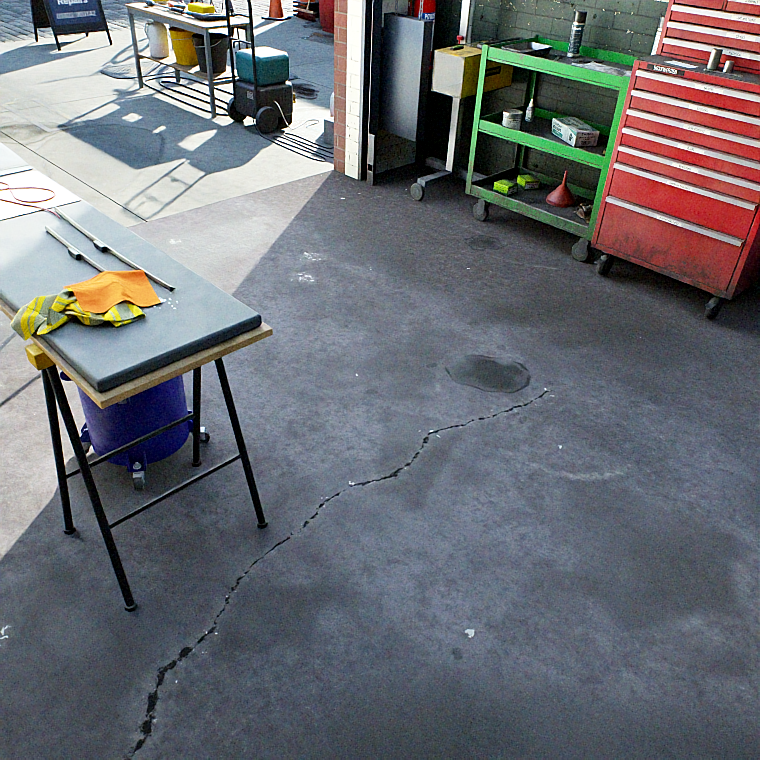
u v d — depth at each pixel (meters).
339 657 1.687
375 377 2.630
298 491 2.132
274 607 1.794
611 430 2.433
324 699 1.600
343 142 4.277
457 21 3.976
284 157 4.588
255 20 8.632
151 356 1.376
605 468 2.273
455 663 1.687
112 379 1.323
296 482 2.162
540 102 3.798
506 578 1.899
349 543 1.975
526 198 3.736
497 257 3.508
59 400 1.516
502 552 1.972
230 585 1.843
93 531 1.972
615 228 3.199
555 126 3.517
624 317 3.073
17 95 5.507
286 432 2.352
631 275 3.408
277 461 2.235
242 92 4.946
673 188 2.937
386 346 2.805
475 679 1.656
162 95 5.683
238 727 1.540
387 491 2.147
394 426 2.401
